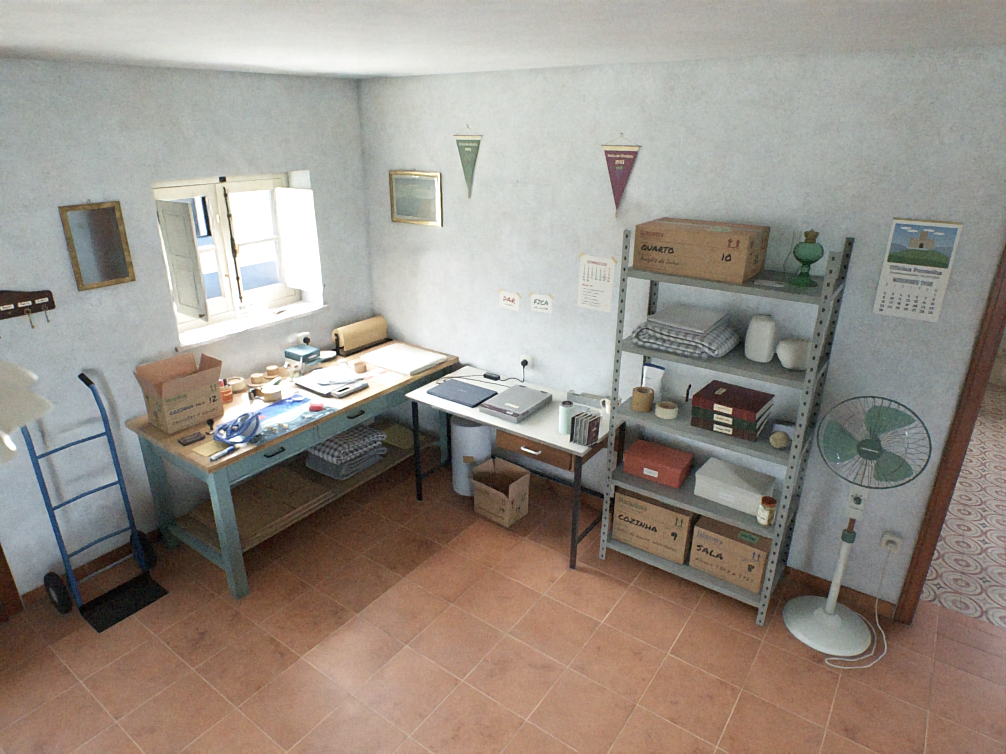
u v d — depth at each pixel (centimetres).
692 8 158.0
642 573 333.9
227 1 147.4
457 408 354.1
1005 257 234.3
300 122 376.7
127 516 342.3
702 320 290.5
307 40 216.8
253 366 387.5
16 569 301.9
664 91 292.5
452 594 319.2
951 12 158.6
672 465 315.3
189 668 274.7
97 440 320.6
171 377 327.5
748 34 202.3
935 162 240.2
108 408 321.7
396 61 290.4
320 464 392.1
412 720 251.0
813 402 291.5
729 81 274.8
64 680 267.9
